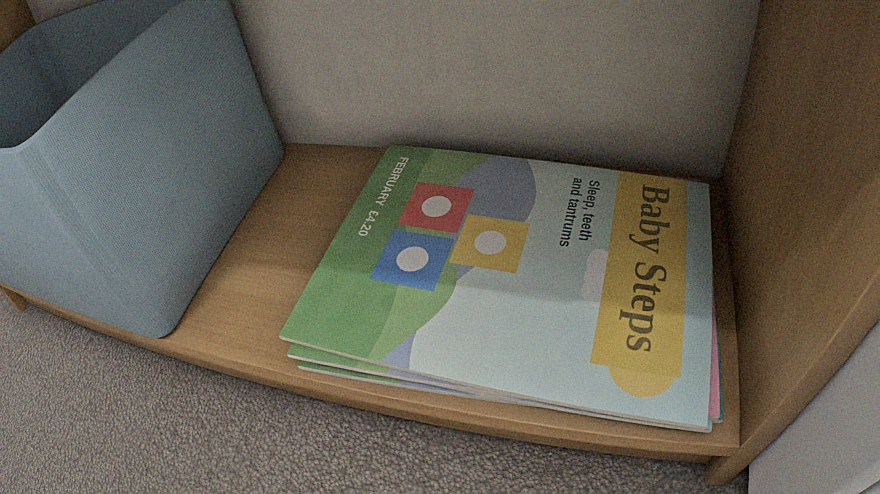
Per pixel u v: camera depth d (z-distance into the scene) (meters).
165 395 0.436
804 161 0.239
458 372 0.320
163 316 0.372
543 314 0.342
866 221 0.166
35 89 0.491
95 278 0.324
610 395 0.298
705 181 0.435
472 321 0.344
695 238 0.369
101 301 0.355
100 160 0.295
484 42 0.402
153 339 0.390
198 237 0.404
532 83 0.419
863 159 0.170
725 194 0.411
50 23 0.452
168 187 0.363
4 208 0.295
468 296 0.358
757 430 0.260
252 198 0.472
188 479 0.379
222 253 0.440
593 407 0.294
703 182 0.434
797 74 0.248
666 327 0.323
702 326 0.320
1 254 0.375
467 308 0.351
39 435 0.407
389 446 0.391
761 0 0.308
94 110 0.282
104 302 0.354
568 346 0.324
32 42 0.466
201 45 0.372
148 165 0.340
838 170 0.196
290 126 0.521
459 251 0.386
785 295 0.253
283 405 0.422
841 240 0.189
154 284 0.359
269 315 0.390
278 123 0.522
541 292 0.353
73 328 0.499
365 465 0.382
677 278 0.347
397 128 0.491
